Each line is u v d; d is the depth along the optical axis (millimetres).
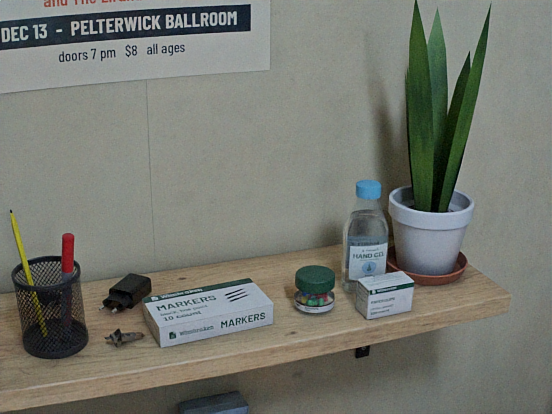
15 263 957
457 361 1335
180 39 932
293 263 1070
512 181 1227
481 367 1367
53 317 885
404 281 925
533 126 1202
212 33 945
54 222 958
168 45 929
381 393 1291
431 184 975
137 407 1112
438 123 1013
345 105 1056
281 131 1034
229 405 1129
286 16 975
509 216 1252
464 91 982
